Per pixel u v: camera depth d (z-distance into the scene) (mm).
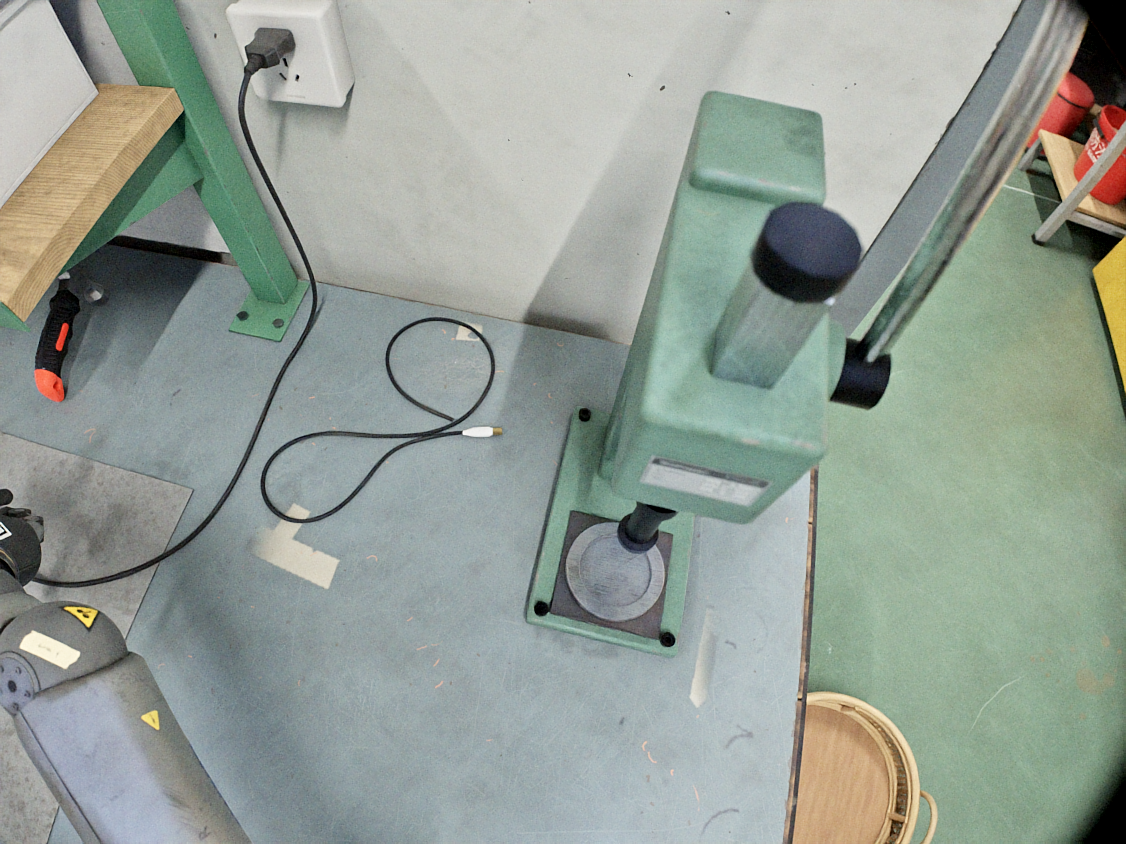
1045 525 1430
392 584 579
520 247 661
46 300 737
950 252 212
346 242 725
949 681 1265
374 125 560
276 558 589
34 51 387
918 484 1483
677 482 265
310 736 516
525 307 753
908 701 1248
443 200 627
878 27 375
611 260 645
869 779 1171
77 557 583
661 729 522
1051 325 1724
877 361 260
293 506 614
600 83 471
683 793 498
